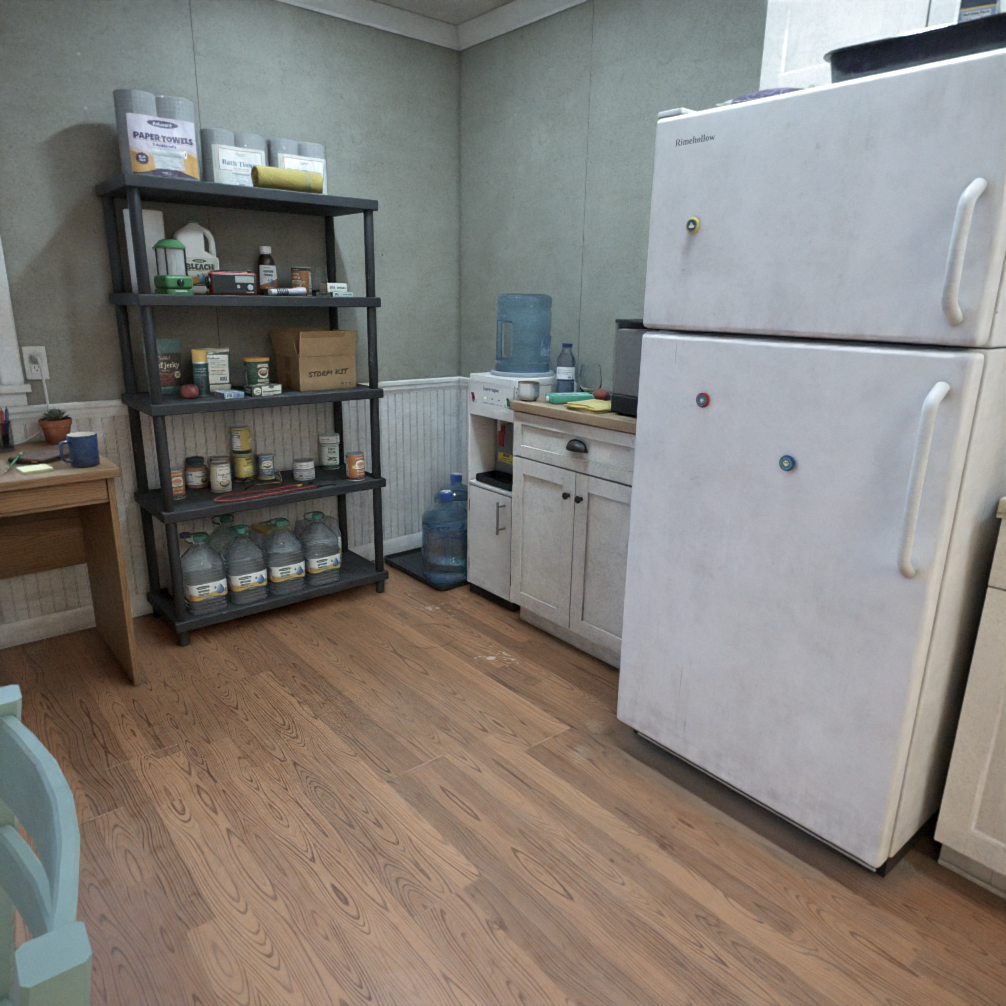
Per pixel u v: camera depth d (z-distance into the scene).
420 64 3.241
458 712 2.333
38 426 2.613
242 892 1.619
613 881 1.669
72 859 0.491
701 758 1.918
